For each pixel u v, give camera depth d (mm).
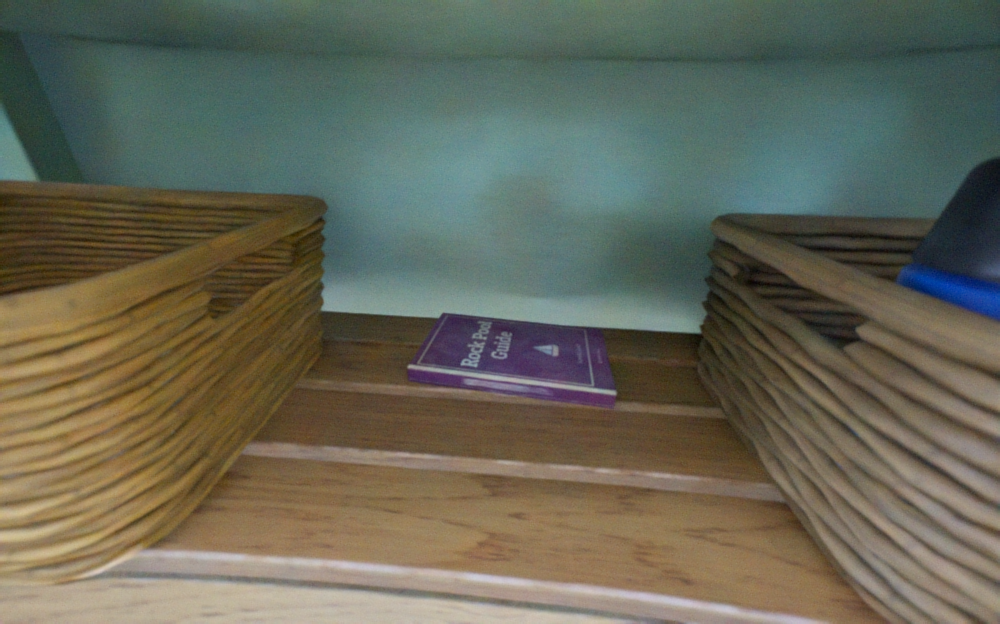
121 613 202
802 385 240
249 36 355
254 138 501
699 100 445
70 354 165
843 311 389
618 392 377
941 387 172
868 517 207
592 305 556
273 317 309
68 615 203
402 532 239
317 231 374
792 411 254
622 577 219
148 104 495
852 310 385
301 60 461
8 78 443
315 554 226
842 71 427
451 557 226
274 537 235
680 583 218
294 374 364
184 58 471
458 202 513
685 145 465
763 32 294
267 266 425
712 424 338
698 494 271
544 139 474
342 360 415
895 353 188
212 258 223
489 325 463
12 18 372
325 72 464
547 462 293
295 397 356
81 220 417
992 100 431
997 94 429
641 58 385
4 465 171
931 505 181
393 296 575
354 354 427
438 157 492
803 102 440
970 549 175
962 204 206
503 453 300
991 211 194
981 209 198
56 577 208
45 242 424
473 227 524
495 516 251
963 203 206
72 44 477
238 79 475
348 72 462
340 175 511
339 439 309
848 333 393
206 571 230
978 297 197
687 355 445
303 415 334
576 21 269
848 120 444
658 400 367
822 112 442
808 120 446
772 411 275
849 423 212
